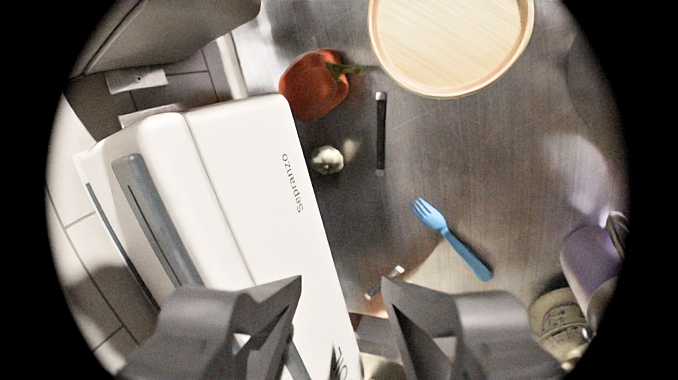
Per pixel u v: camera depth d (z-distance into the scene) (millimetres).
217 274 144
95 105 187
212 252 141
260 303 80
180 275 142
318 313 244
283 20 329
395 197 372
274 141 198
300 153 228
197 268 145
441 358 90
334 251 470
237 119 166
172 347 53
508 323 59
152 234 135
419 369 86
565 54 220
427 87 179
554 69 231
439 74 173
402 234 393
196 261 142
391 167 355
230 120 161
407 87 182
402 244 401
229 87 319
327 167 359
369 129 345
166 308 61
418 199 358
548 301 327
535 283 333
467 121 291
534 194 290
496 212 319
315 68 274
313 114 311
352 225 427
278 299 97
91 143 185
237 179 165
